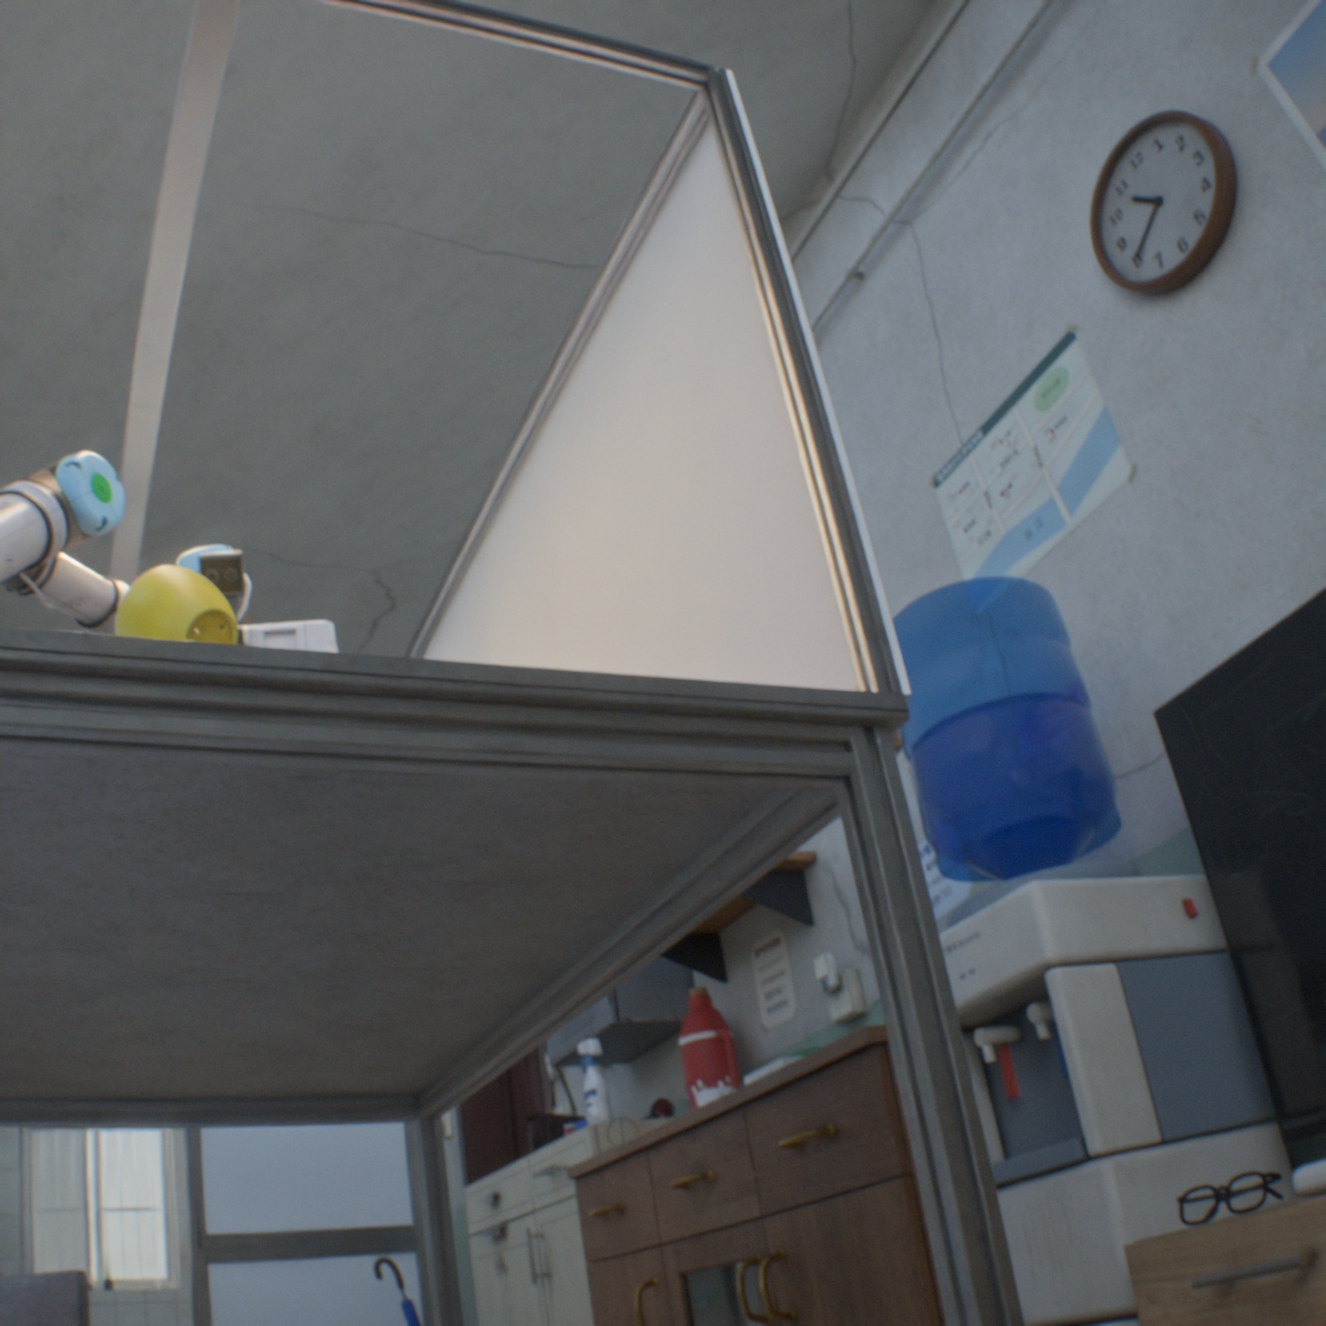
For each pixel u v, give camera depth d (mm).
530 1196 3039
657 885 1029
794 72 2494
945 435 2290
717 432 1096
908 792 2320
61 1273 2486
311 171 2535
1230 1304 1083
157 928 966
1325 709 1339
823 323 2707
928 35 2391
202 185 2512
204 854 847
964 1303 648
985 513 2171
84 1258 7757
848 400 2598
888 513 2442
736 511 1054
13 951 976
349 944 1058
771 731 779
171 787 749
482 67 2381
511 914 1043
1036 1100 1560
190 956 1036
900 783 799
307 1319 4630
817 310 2656
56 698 616
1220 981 1509
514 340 3083
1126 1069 1385
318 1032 1311
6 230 2503
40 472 1082
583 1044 2908
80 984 1072
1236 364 1674
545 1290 2910
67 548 1086
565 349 1411
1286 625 1398
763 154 2678
